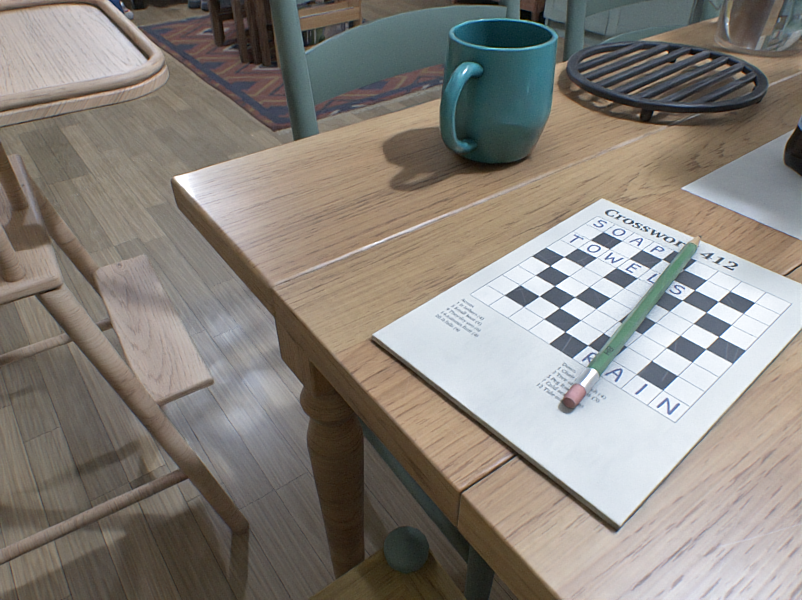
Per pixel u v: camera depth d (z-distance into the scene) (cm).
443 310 33.6
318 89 73.4
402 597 51.8
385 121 54.3
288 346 53.9
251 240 39.9
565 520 24.3
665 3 263.7
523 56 41.7
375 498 110.2
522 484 25.5
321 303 34.8
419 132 52.4
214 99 257.4
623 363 30.3
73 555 102.5
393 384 30.0
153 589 97.9
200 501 110.1
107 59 68.2
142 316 101.0
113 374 79.5
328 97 75.2
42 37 74.8
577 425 27.4
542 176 46.3
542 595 22.7
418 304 34.7
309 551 102.6
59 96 58.6
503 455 26.7
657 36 72.4
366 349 31.9
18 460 117.4
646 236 39.0
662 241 38.6
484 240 39.6
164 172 207.5
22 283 68.7
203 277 161.7
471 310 33.6
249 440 120.5
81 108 60.1
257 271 37.4
